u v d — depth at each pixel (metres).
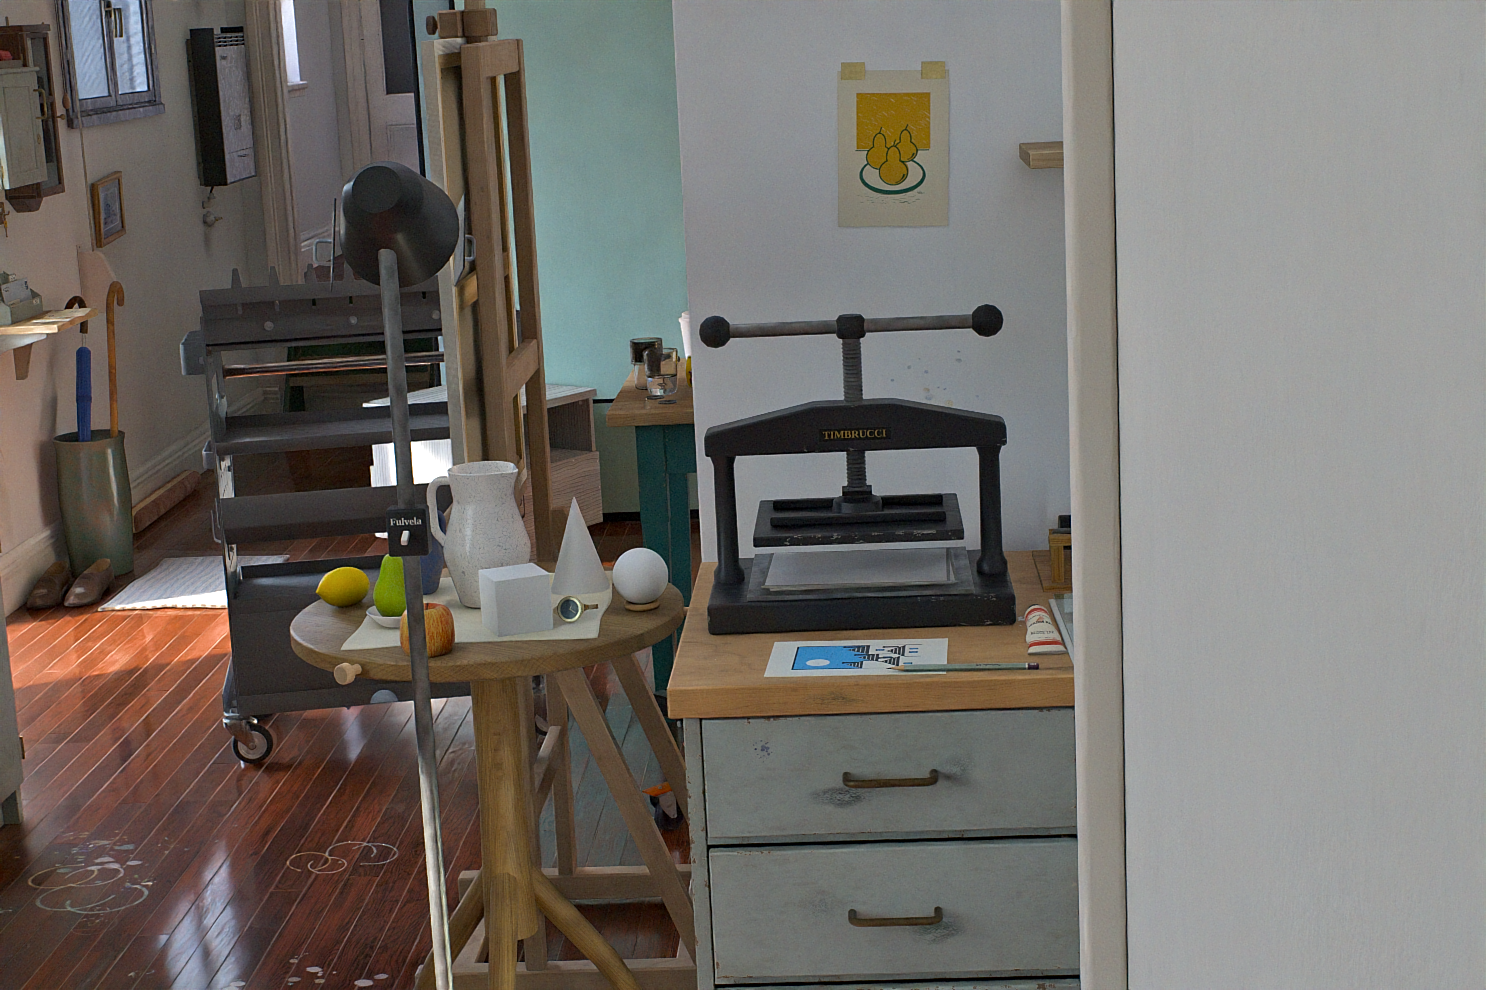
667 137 7.445
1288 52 0.305
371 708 5.787
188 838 4.924
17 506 7.066
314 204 11.050
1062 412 3.281
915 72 3.193
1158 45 0.435
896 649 2.826
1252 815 0.359
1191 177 0.399
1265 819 0.347
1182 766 0.440
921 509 3.026
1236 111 0.349
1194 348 0.403
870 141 3.215
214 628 6.631
